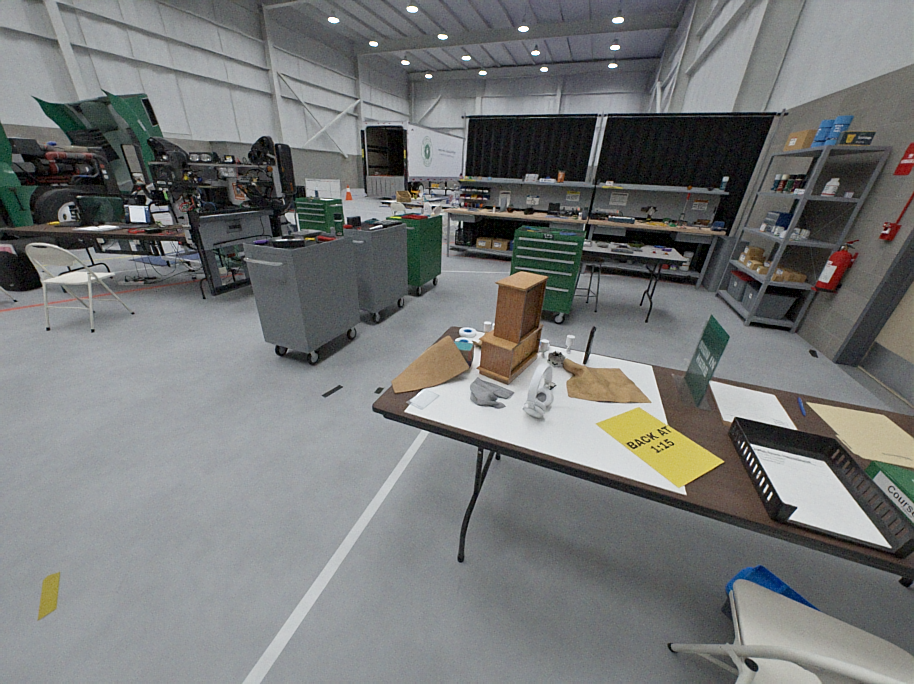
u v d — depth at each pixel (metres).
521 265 3.580
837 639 0.838
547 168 6.009
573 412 1.148
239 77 17.930
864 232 3.097
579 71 27.353
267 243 2.545
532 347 1.424
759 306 3.853
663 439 1.040
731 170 5.071
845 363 3.102
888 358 2.781
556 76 28.398
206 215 3.292
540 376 1.040
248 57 18.146
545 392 1.138
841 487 0.893
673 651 1.146
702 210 5.271
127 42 13.600
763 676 0.768
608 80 27.226
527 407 1.081
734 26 8.749
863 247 3.075
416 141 17.363
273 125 20.333
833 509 0.831
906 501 0.824
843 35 4.215
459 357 1.303
